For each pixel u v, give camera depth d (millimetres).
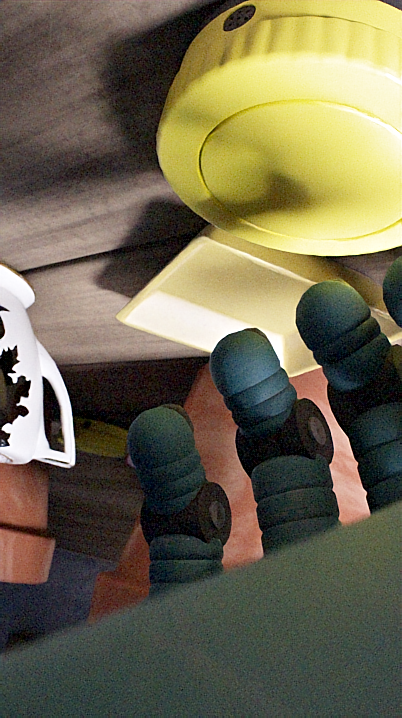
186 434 103
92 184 188
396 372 101
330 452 112
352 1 98
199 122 112
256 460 110
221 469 276
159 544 102
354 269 209
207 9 116
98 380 418
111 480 609
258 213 137
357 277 200
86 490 624
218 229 174
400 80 93
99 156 173
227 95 103
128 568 281
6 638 644
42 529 435
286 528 100
